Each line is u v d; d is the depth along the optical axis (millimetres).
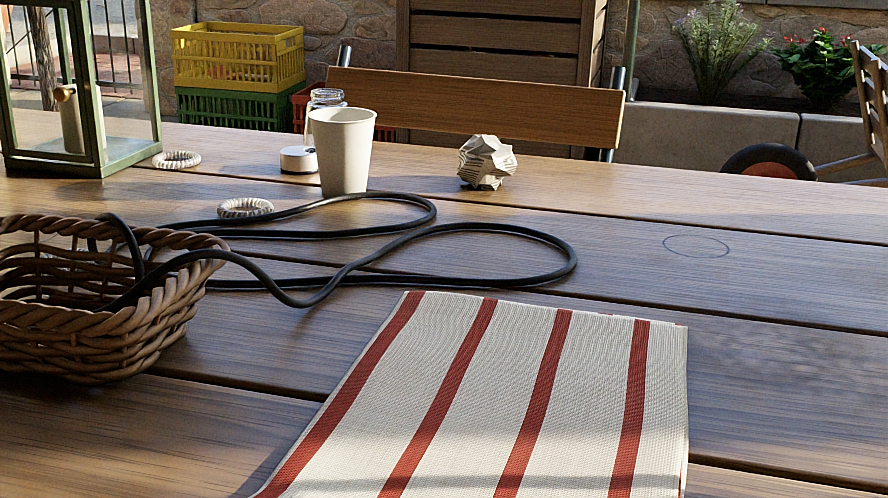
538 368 615
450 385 591
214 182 1011
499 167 987
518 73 3396
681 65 3843
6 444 526
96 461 512
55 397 575
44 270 695
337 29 4178
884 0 3547
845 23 3632
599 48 3685
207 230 846
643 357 631
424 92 1249
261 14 4250
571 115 1190
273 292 655
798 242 877
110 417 555
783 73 3754
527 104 1208
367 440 529
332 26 4179
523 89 1212
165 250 816
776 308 731
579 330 670
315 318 692
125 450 523
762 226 918
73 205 926
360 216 916
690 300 741
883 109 2657
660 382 597
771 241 877
